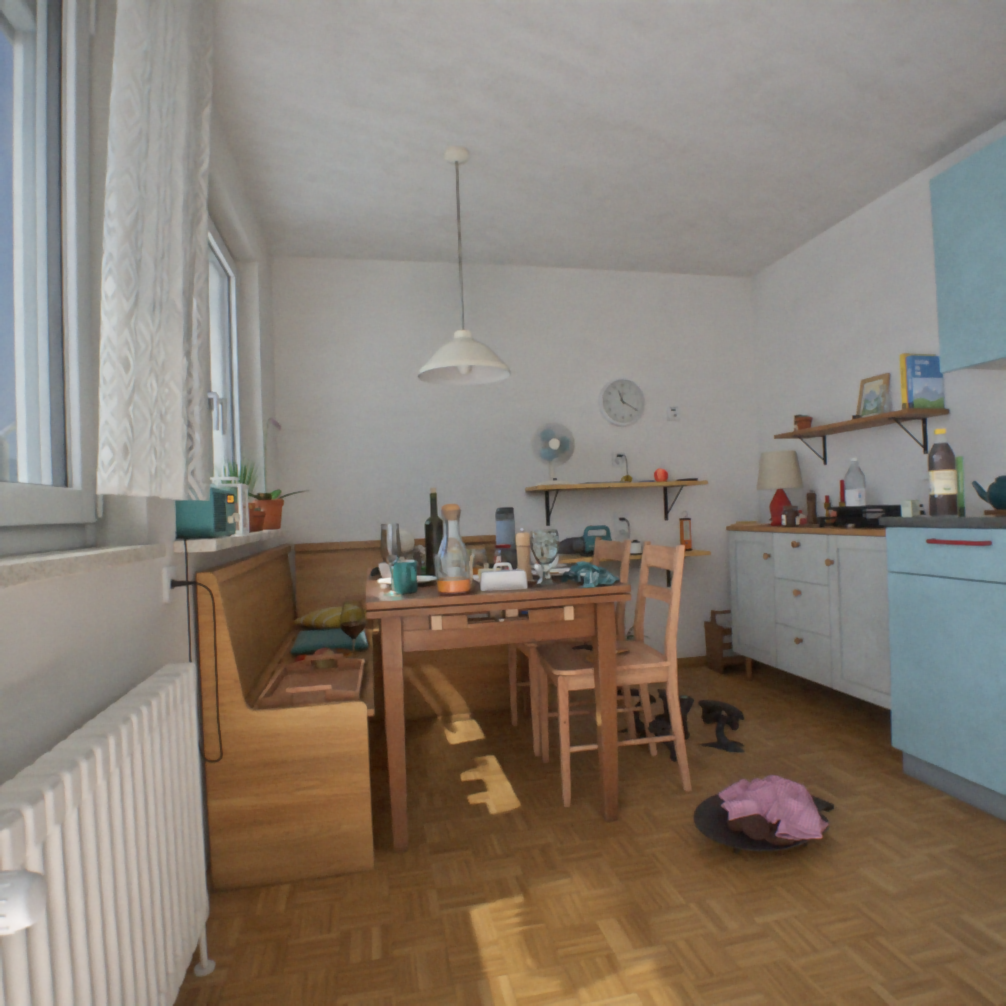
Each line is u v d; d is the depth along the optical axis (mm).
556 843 1862
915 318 2759
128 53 971
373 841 1910
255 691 1993
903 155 2553
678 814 2006
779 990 1245
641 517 3781
